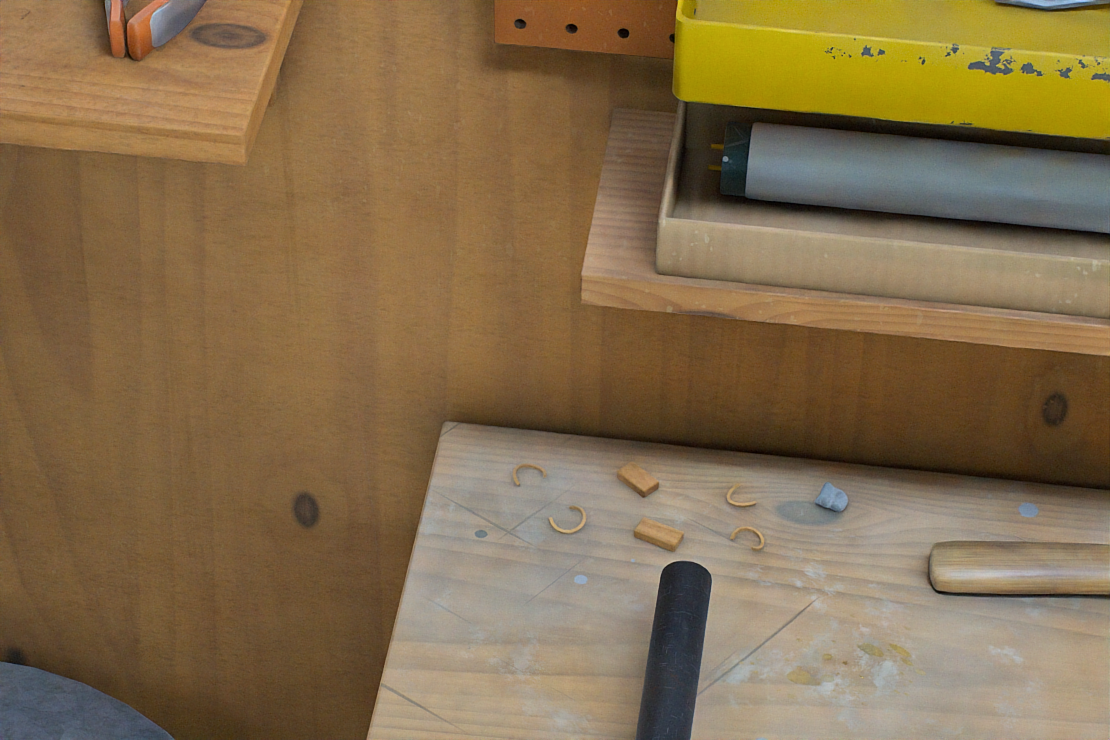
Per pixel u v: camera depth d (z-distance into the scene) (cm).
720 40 127.9
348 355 164.1
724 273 139.5
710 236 138.1
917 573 156.9
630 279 139.9
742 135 141.7
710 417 163.5
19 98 124.6
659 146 147.4
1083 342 138.6
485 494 160.9
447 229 156.9
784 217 142.8
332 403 166.9
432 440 167.7
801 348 159.1
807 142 141.2
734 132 141.9
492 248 157.3
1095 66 126.1
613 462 162.9
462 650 152.5
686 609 147.7
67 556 178.8
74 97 124.7
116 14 125.7
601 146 151.6
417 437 167.7
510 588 155.8
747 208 143.3
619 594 155.6
